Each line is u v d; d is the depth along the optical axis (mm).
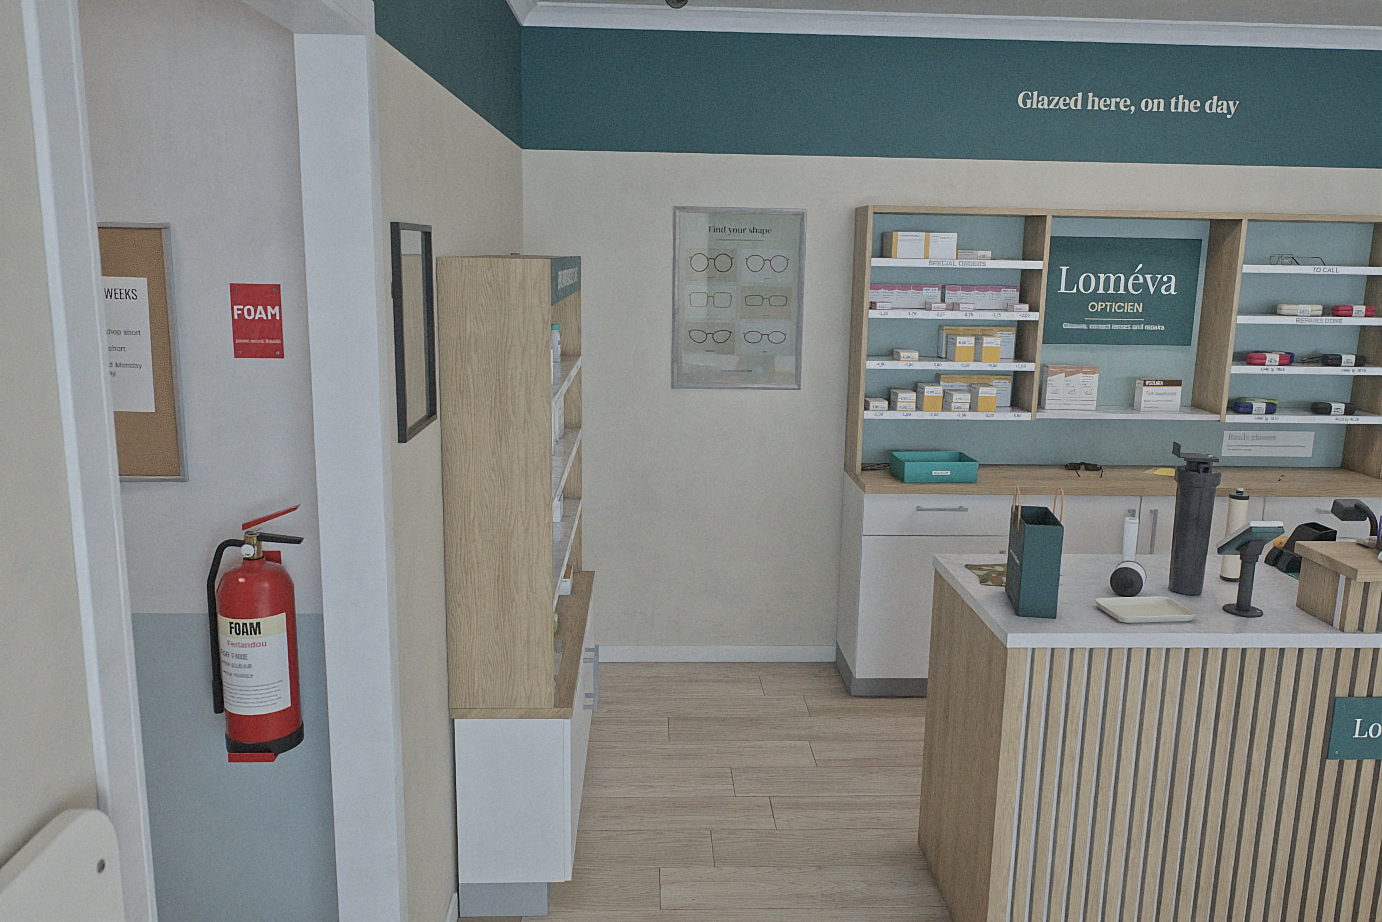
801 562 4577
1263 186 4362
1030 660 2479
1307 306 4237
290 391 2160
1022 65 4227
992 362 4190
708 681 4424
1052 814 2558
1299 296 4438
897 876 3062
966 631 2762
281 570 2126
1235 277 4170
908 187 4297
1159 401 4340
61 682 919
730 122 4217
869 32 4162
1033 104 4257
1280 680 2496
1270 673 2490
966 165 4291
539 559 2664
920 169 4286
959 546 4140
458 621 2685
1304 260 4410
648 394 4409
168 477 2165
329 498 1988
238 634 2075
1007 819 2530
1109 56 4236
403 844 2183
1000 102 4250
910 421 4464
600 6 4042
